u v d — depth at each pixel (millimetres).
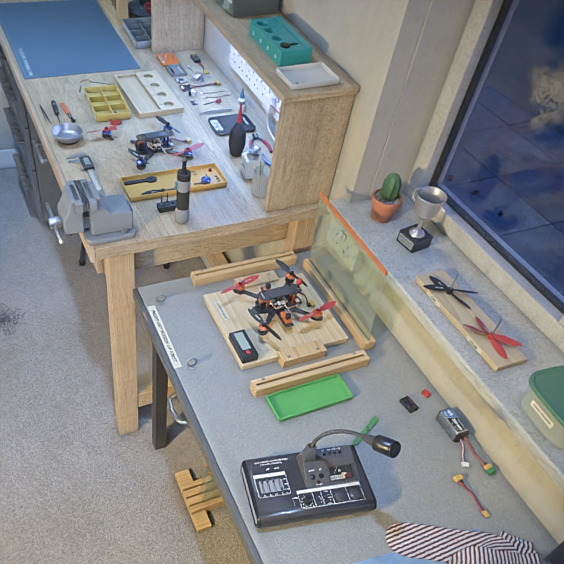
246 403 1474
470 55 1444
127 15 2448
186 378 1509
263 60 1597
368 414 1482
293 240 1873
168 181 1796
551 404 1207
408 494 1349
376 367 1582
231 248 1860
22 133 2710
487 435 1419
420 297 1482
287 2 1773
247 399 1482
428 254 1592
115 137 1933
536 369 1358
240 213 1731
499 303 1490
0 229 2977
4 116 3127
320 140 1633
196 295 1702
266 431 1426
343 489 1298
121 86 2108
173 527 2058
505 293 1506
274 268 1795
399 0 1362
